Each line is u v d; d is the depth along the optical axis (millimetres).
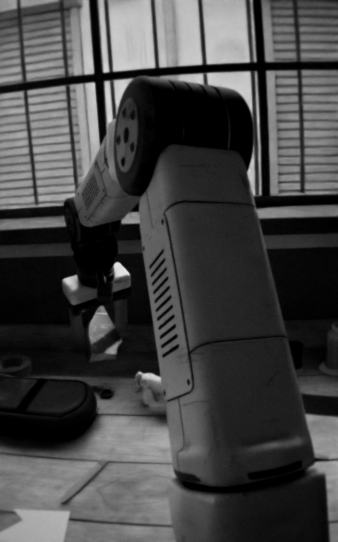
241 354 302
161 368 346
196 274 316
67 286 785
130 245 1165
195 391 293
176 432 319
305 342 1156
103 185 557
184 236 327
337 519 623
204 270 319
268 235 1115
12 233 1162
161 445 850
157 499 713
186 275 318
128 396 1022
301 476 279
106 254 753
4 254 1214
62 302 1233
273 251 1125
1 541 625
